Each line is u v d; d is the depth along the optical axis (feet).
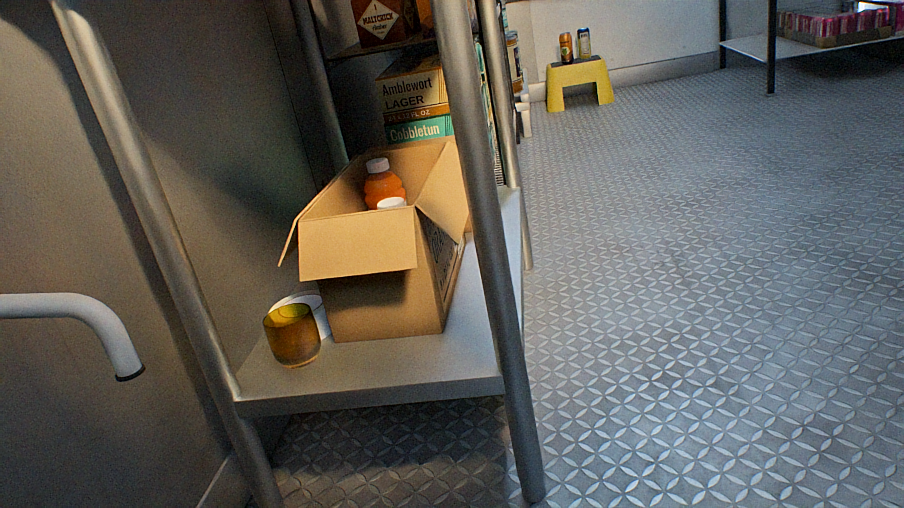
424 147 4.117
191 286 2.872
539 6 11.413
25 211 2.365
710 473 3.156
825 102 8.522
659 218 6.080
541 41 11.659
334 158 5.326
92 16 2.444
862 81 9.115
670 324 4.409
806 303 4.339
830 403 3.443
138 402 2.836
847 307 4.212
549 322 4.727
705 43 11.406
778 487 3.007
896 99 8.064
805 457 3.140
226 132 3.944
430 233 3.299
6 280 2.247
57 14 2.388
